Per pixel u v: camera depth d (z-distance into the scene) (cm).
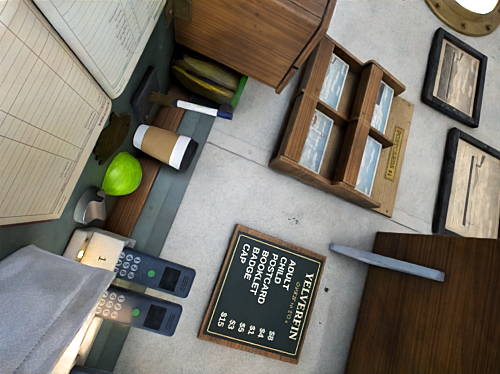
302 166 53.1
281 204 57.6
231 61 44.6
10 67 14.2
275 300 52.7
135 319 37.0
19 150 17.3
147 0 26.1
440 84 74.2
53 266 22.8
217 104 56.7
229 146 56.1
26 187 19.5
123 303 36.9
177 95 53.5
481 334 35.4
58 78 18.3
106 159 34.7
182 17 38.1
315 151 57.1
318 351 55.0
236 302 50.7
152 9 28.0
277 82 45.9
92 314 34.9
